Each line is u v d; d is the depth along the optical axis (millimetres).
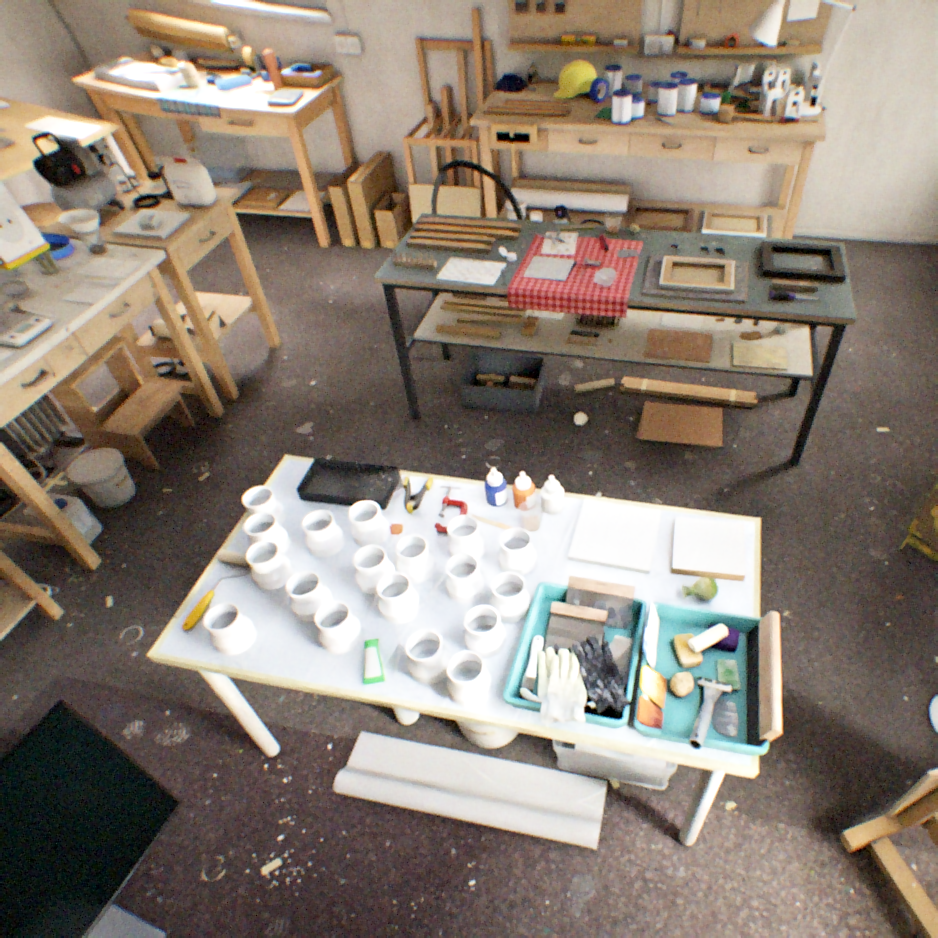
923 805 1980
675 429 3434
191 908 2046
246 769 2328
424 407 3635
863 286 4343
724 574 1887
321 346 4046
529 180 4752
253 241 4996
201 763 2346
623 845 2133
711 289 2769
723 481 3200
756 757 1561
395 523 2080
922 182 4430
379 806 2233
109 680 2574
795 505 3085
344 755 2353
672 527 2041
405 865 2110
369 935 1984
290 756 2355
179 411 3495
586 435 3449
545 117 3958
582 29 4180
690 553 1933
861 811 2183
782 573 2829
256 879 2093
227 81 4485
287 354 4000
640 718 1568
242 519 2105
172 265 3135
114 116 4560
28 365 2521
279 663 1763
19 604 2636
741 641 1767
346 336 4112
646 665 1670
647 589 1889
